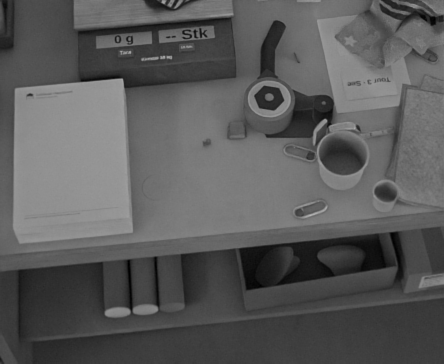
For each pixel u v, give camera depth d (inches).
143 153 82.54
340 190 80.96
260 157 82.47
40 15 89.81
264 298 99.60
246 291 97.49
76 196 77.55
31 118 81.19
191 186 80.99
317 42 88.59
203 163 82.11
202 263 104.35
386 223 79.61
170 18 84.70
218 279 103.44
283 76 86.67
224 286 103.04
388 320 109.84
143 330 101.33
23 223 76.27
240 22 89.64
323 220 79.54
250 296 98.62
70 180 78.28
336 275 103.00
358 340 108.60
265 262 102.55
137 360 107.12
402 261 101.38
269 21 89.73
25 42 88.24
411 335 108.95
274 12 90.26
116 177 78.47
